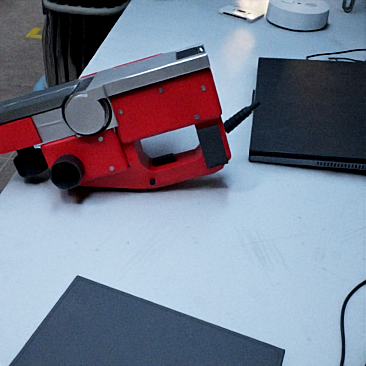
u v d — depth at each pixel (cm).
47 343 49.8
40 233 62.3
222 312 54.4
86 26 168.1
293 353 50.9
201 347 50.4
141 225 64.5
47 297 54.6
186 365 48.8
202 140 64.3
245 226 65.5
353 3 133.6
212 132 63.8
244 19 125.1
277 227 65.8
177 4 132.4
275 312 54.8
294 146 76.2
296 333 52.8
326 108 85.3
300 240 64.1
